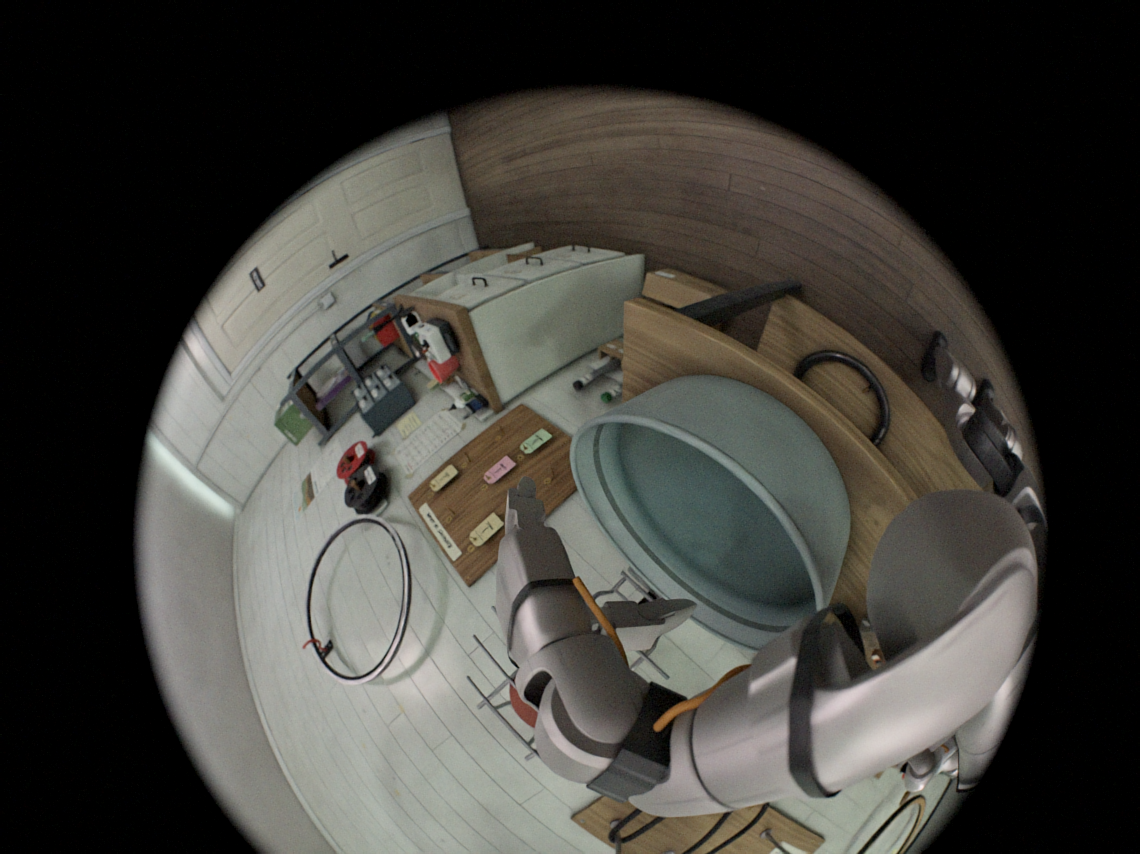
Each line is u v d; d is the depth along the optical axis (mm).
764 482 214
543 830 543
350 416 1231
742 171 242
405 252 1010
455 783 602
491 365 892
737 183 308
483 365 856
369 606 816
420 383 1237
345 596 833
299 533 960
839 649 58
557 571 163
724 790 67
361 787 553
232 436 781
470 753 643
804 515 214
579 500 909
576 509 898
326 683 706
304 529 965
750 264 608
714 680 694
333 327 1058
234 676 536
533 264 802
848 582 344
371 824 484
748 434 236
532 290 745
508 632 167
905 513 57
